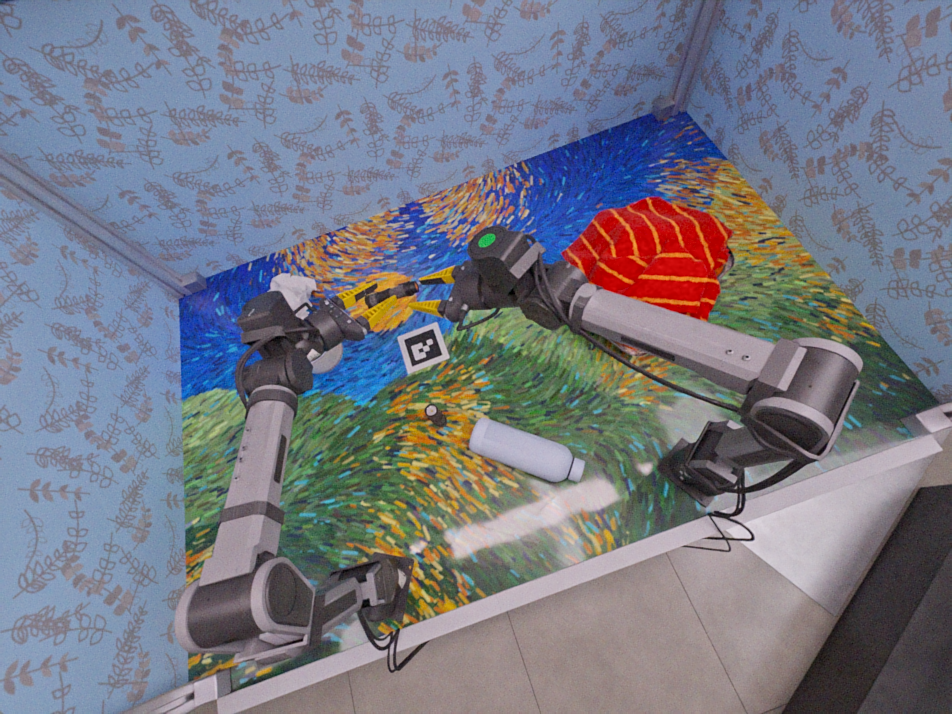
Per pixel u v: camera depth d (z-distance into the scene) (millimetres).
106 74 671
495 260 496
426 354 914
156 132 765
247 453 461
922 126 617
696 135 1046
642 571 1424
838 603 1314
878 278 758
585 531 733
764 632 1314
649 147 1052
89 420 727
